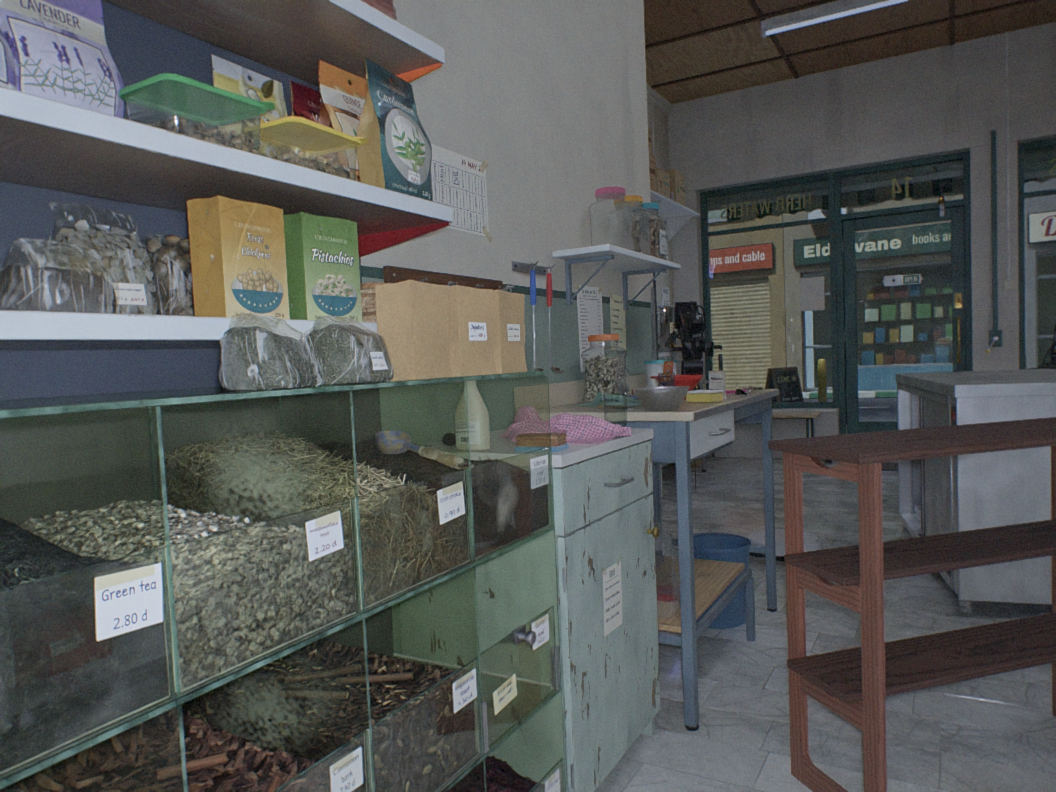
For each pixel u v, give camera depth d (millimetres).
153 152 904
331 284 1184
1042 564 2674
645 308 3164
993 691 2171
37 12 980
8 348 945
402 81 1406
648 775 1816
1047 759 1809
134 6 1146
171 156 924
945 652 1719
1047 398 2635
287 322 1076
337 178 1166
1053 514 1977
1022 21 5693
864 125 6418
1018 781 1724
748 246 17790
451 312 1269
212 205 1015
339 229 1203
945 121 6124
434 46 1389
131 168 969
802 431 6873
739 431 7155
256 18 1202
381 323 1183
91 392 1131
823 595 1636
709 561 2676
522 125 2275
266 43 1296
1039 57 5789
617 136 2919
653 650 1954
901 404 4047
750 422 2907
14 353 1039
